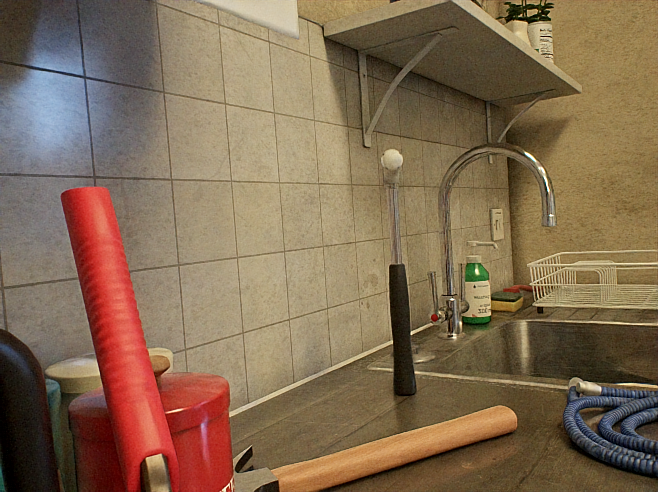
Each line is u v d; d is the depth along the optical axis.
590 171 1.650
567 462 0.548
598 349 1.180
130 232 0.631
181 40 0.700
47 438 0.283
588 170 1.653
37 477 0.278
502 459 0.563
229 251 0.757
